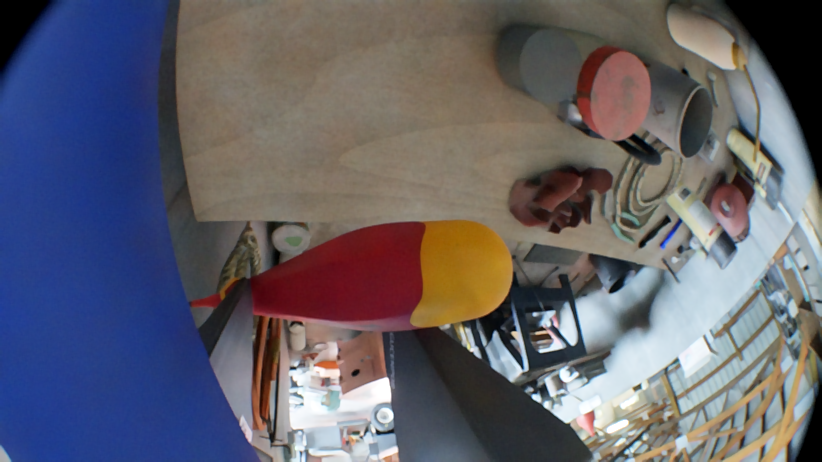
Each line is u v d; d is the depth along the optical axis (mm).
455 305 51
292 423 4564
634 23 113
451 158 274
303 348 2257
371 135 241
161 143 211
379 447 3602
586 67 99
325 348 2332
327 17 144
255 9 122
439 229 53
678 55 118
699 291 1136
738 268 758
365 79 196
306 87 192
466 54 183
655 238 461
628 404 10673
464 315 53
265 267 1104
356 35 162
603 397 1999
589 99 110
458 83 207
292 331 1855
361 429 4376
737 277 770
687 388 3999
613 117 116
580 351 1852
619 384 1846
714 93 129
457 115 234
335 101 208
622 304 1911
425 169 281
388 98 214
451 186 303
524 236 390
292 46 159
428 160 272
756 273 580
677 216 406
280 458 1184
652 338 1569
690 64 118
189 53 132
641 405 9867
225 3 108
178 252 303
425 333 69
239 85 173
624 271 1621
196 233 363
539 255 1828
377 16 150
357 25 155
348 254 59
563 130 251
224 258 525
